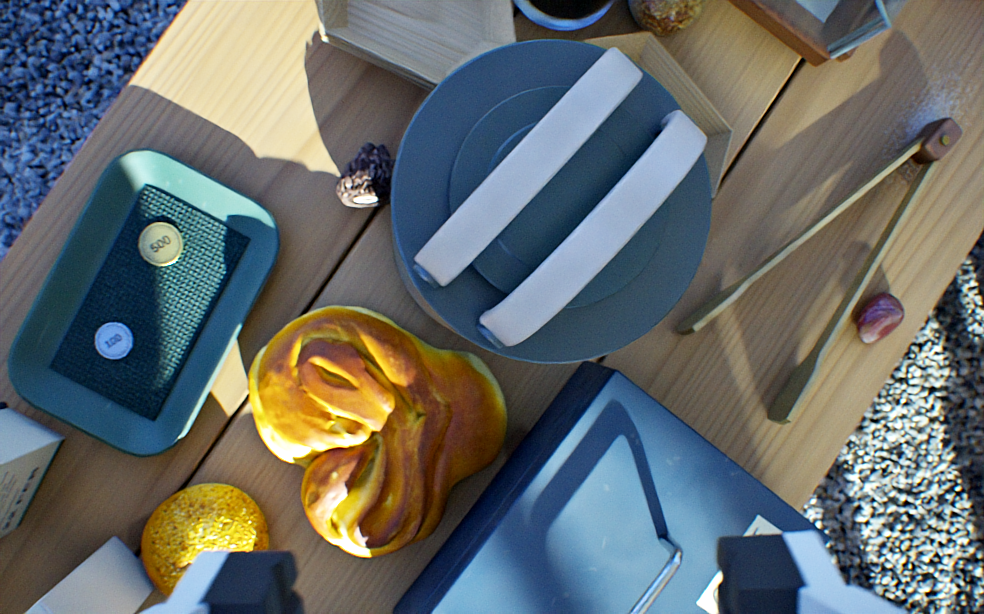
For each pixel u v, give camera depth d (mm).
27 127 1390
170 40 560
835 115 601
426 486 537
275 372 524
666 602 507
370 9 545
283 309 569
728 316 596
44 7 1389
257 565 139
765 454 599
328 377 525
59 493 557
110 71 1400
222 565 140
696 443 507
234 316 551
